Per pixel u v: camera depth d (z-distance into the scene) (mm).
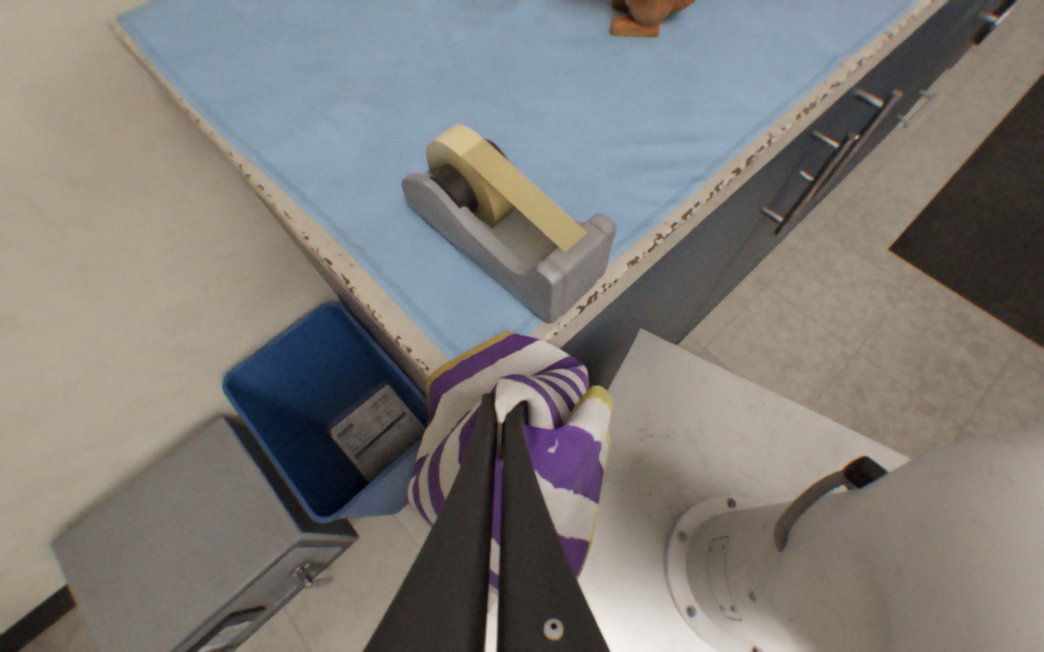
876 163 1573
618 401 449
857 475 203
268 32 435
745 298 1356
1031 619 119
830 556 197
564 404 159
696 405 446
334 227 335
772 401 447
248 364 884
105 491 875
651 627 369
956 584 135
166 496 853
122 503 849
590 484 201
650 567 387
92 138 508
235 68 413
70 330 630
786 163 534
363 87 399
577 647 58
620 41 421
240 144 372
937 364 1259
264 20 442
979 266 1378
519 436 98
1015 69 1766
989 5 969
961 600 133
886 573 165
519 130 375
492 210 284
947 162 1570
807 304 1344
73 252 570
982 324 1309
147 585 791
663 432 435
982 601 128
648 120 378
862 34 421
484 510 80
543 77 402
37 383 647
